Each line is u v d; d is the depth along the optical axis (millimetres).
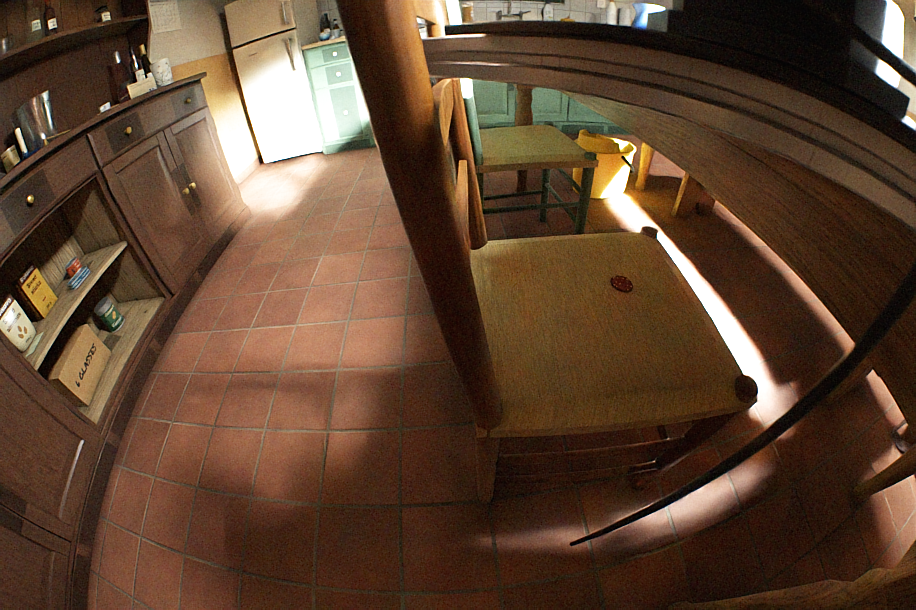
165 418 743
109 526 422
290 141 2265
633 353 400
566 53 139
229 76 1851
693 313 443
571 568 522
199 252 1237
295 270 1285
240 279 1259
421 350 971
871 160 67
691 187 1395
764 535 477
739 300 1063
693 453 679
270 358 946
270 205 1790
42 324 490
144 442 665
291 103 2065
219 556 482
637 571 495
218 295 1185
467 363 253
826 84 54
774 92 84
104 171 650
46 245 582
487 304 480
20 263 446
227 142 1963
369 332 1027
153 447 660
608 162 1501
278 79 1917
